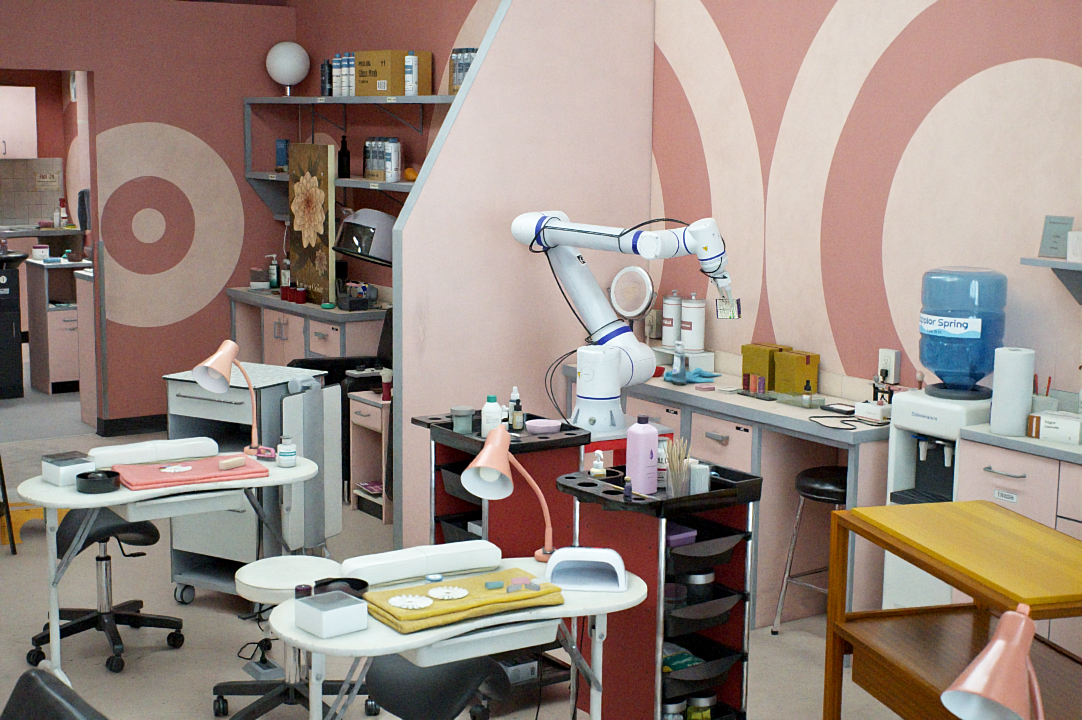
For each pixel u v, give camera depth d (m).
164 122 8.929
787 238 6.004
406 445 6.140
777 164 6.018
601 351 5.562
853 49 5.649
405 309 6.057
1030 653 4.100
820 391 5.895
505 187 6.243
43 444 8.755
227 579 5.862
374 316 8.210
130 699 4.963
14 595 6.016
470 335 6.242
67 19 8.545
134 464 5.088
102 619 5.371
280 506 5.201
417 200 6.024
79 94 9.003
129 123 8.815
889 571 5.190
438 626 3.528
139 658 5.337
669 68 6.504
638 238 5.501
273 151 9.331
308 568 4.701
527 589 3.718
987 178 5.200
